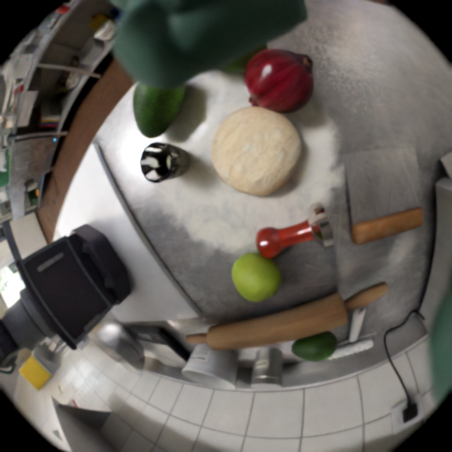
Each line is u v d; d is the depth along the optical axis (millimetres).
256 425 210
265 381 245
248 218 225
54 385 370
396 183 143
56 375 506
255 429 200
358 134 145
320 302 220
